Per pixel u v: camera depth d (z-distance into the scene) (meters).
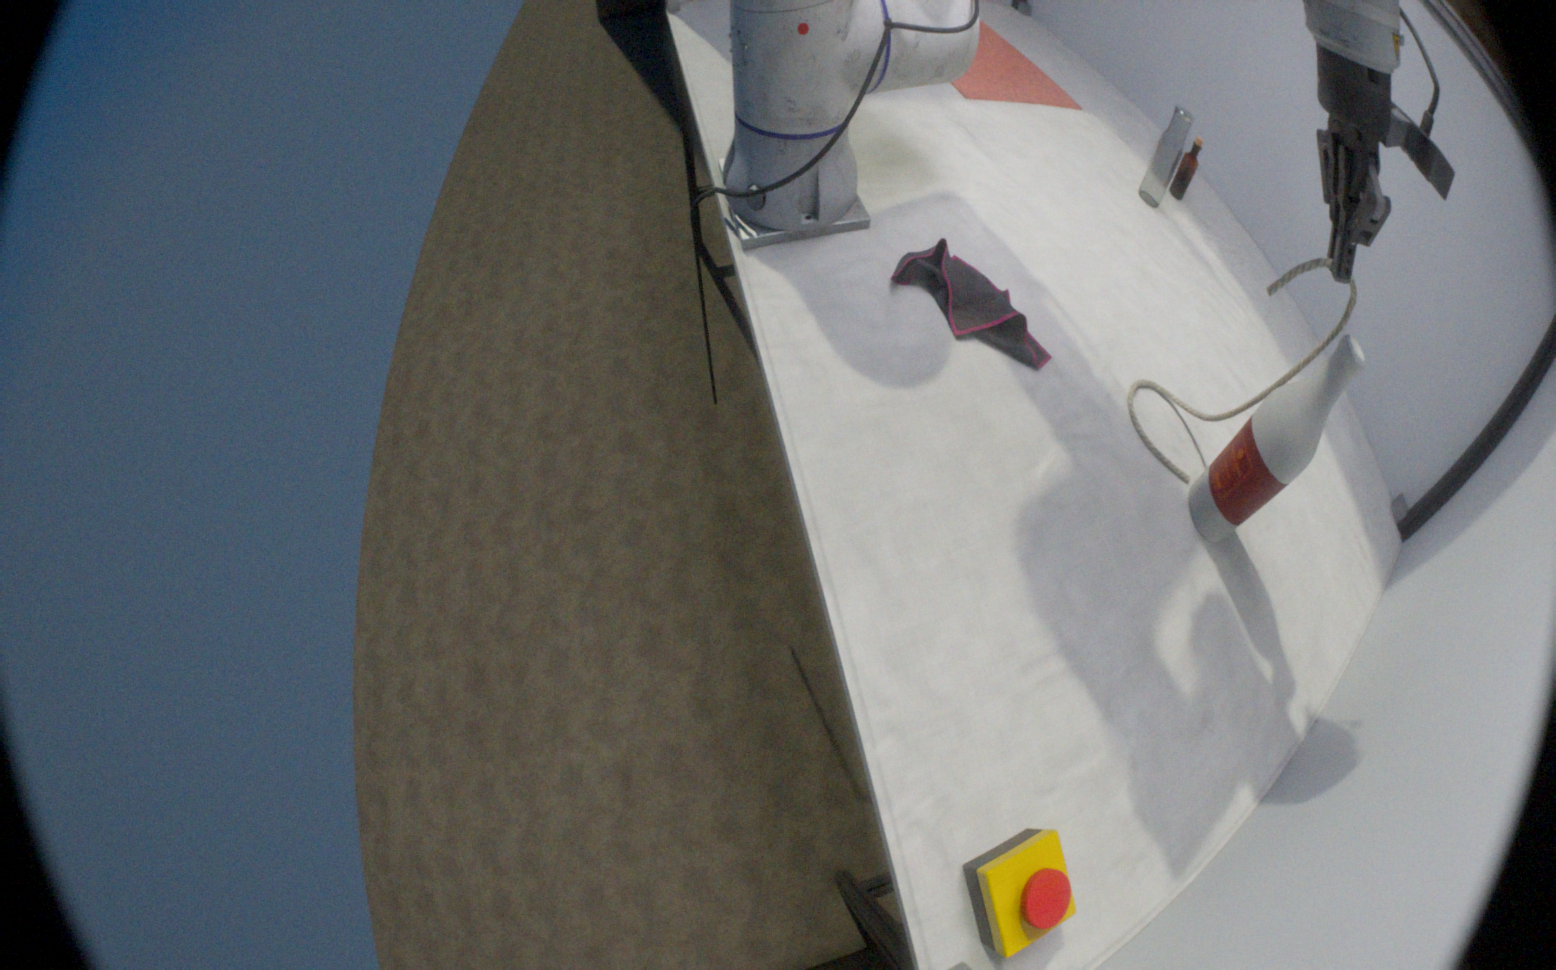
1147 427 0.525
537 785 1.026
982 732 0.382
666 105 2.435
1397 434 0.436
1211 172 0.855
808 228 0.635
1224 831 0.301
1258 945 0.140
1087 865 0.317
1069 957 0.279
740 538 1.332
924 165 0.755
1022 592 0.438
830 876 0.954
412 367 1.619
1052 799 0.350
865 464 0.501
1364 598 0.384
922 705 0.396
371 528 1.316
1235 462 0.388
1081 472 0.496
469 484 1.396
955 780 0.365
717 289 1.748
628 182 2.081
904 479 0.493
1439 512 0.298
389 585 1.235
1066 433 0.519
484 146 2.376
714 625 1.226
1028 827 0.341
